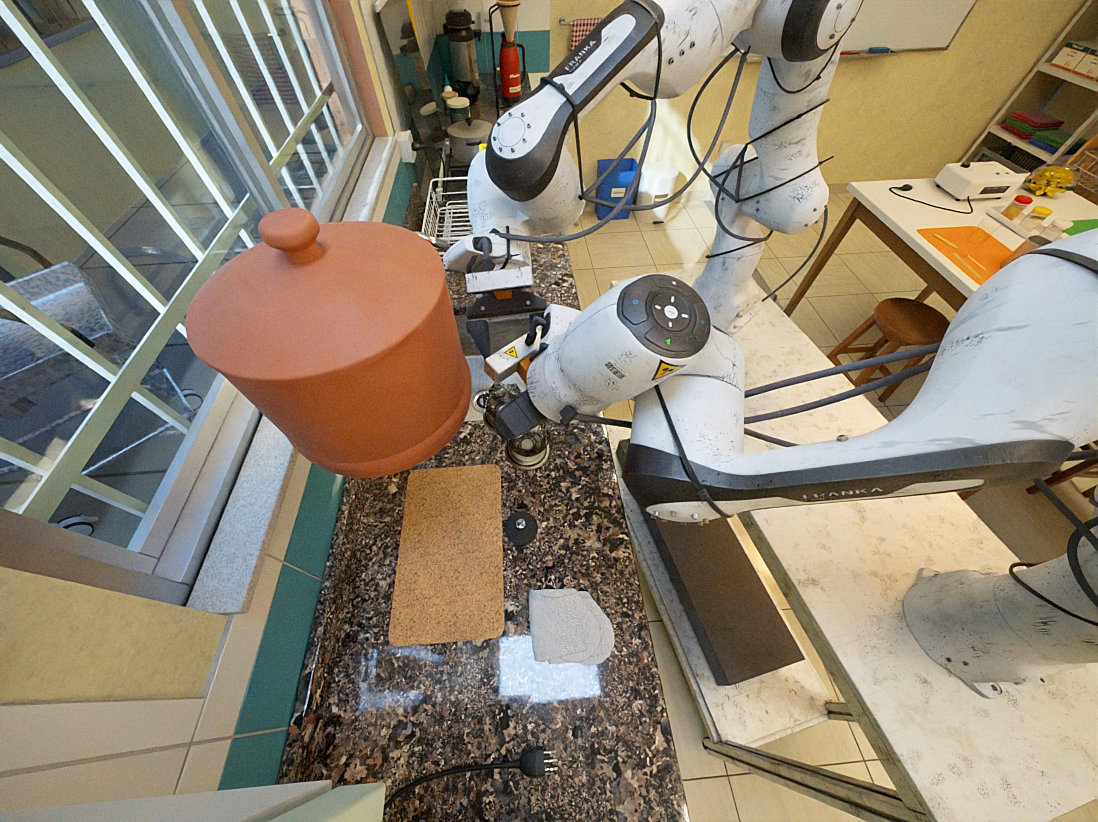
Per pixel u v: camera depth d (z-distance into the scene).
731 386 0.325
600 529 0.775
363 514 0.798
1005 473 0.211
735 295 0.959
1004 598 0.517
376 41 1.172
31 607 0.287
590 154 2.943
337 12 1.018
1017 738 0.552
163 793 0.367
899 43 2.532
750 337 1.022
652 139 2.893
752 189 0.770
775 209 0.747
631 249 2.896
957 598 0.579
